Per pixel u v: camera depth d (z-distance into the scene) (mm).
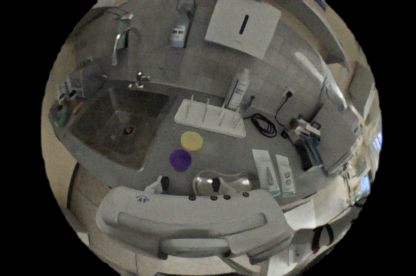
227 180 279
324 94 499
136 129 516
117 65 445
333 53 201
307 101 587
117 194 69
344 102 455
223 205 90
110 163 207
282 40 343
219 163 326
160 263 291
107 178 175
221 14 243
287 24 255
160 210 72
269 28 256
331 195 1142
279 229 51
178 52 453
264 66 481
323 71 375
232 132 436
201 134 390
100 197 519
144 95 505
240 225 67
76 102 223
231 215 77
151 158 272
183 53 459
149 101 533
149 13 247
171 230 56
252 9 204
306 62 388
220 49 442
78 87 220
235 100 523
